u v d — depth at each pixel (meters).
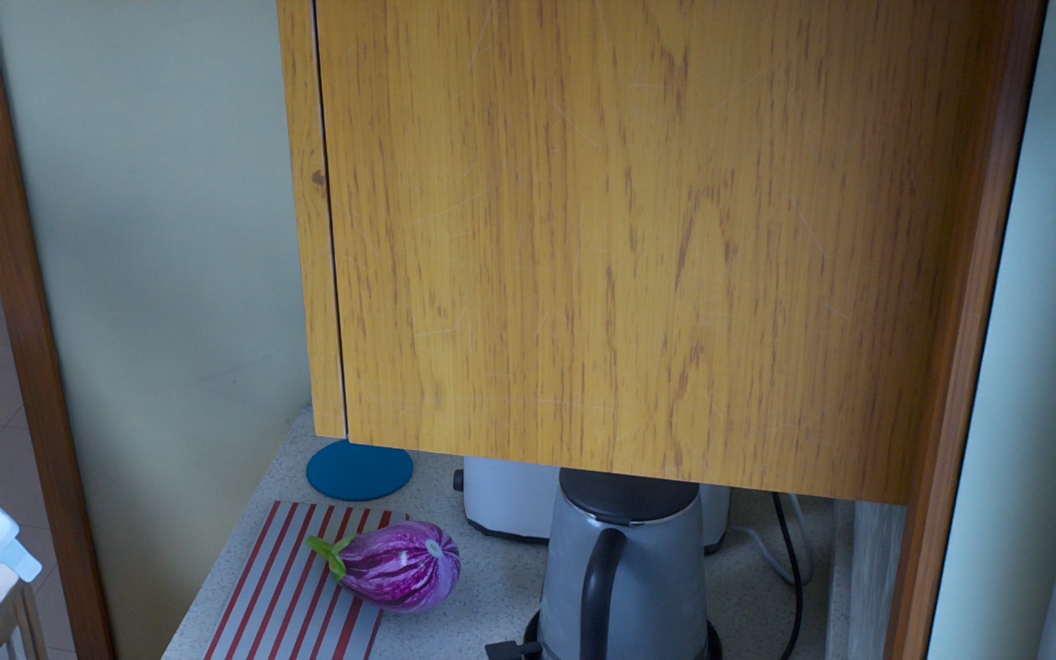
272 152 1.693
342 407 0.846
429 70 0.723
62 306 1.892
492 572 1.583
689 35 0.679
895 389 0.743
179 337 1.867
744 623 1.495
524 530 1.600
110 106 1.720
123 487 2.026
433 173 0.751
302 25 0.730
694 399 0.778
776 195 0.708
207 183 1.738
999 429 0.661
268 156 1.698
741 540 1.599
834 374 0.748
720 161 0.706
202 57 1.655
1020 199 0.605
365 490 1.707
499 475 1.575
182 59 1.663
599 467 0.816
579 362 0.785
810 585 1.535
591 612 1.263
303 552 1.626
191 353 1.875
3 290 1.885
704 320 0.752
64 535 2.084
